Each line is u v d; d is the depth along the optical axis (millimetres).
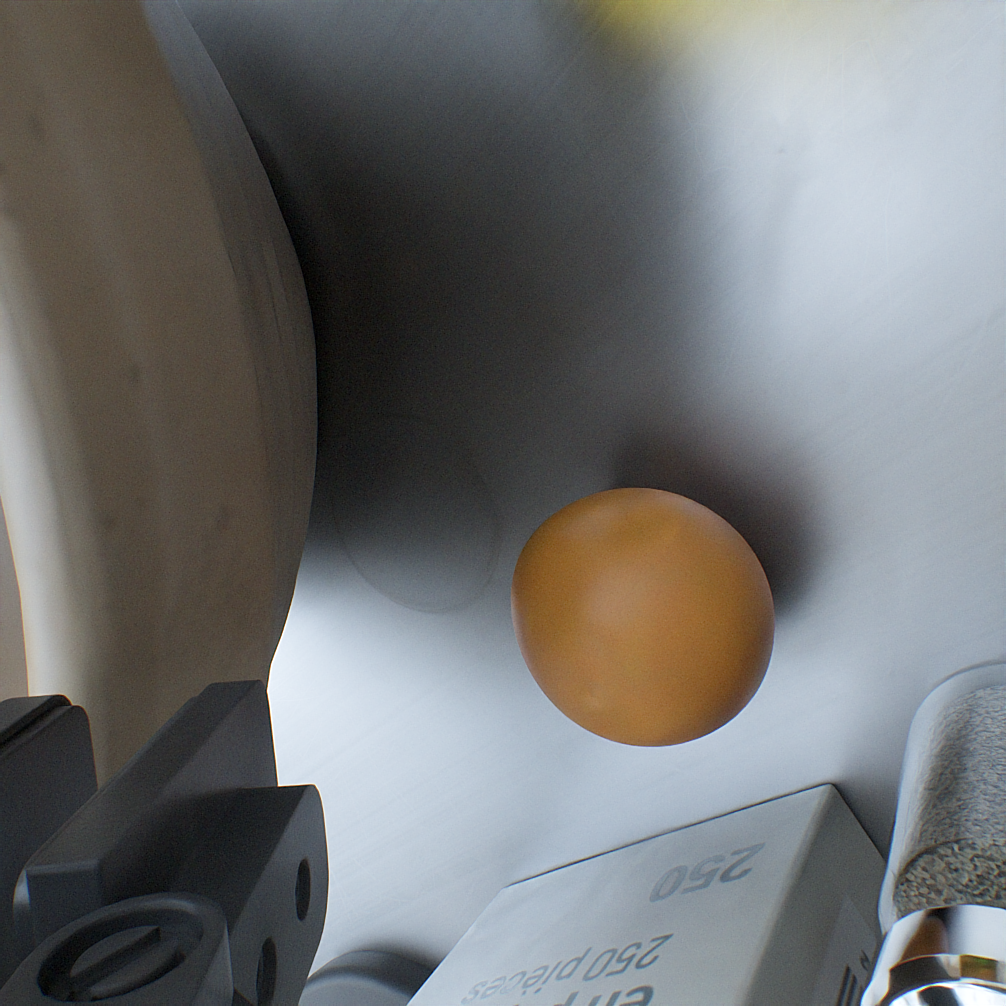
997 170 160
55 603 108
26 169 101
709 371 193
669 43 180
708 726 173
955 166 163
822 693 202
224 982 62
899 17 161
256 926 78
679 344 195
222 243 122
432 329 224
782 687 206
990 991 116
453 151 208
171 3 158
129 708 118
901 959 124
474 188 208
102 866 68
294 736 294
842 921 182
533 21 191
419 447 237
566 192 198
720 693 167
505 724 249
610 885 222
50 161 102
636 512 173
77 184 104
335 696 280
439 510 239
